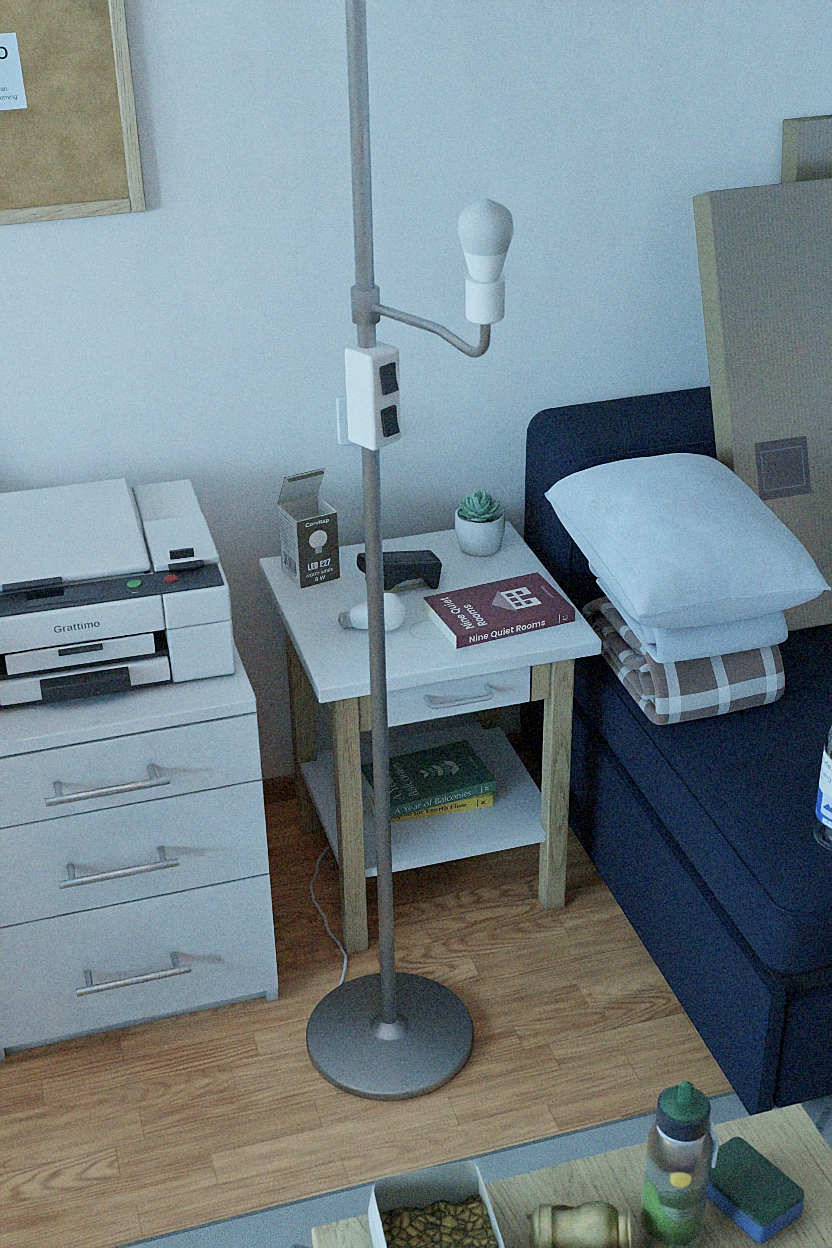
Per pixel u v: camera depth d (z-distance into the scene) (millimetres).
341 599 2551
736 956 2216
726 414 2535
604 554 2339
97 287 2435
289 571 2606
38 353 2459
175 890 2360
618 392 2785
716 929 2268
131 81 2283
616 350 2743
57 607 2163
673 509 2283
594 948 2638
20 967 2347
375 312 1859
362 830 2517
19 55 2232
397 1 2356
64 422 2524
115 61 2265
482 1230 1599
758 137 2626
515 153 2520
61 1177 2258
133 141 2324
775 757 2346
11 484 2549
